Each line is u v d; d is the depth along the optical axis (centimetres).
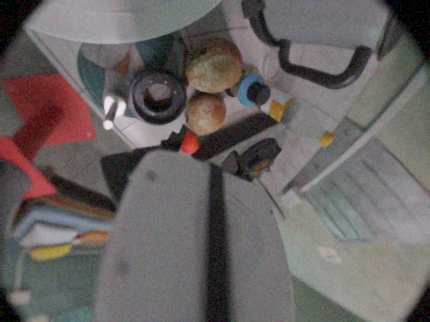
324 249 51.2
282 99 21.8
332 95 22.2
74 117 54.7
